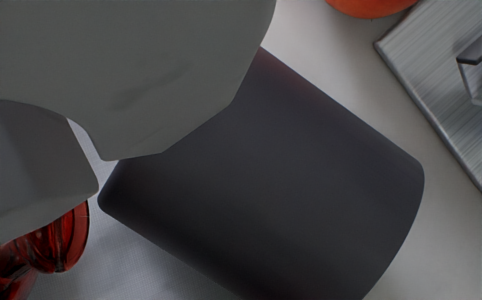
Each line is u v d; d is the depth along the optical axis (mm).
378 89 299
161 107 76
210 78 78
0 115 92
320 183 210
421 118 304
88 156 273
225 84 87
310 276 218
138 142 88
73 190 102
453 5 300
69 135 114
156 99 71
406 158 232
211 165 204
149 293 280
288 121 210
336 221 212
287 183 208
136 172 207
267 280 223
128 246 277
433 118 300
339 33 294
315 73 292
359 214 213
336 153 214
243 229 212
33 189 89
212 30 61
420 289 306
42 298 271
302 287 221
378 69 299
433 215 306
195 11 55
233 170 205
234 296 287
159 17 52
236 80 89
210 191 207
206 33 61
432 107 299
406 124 302
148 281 279
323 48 293
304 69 291
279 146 207
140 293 279
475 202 311
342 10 276
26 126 98
